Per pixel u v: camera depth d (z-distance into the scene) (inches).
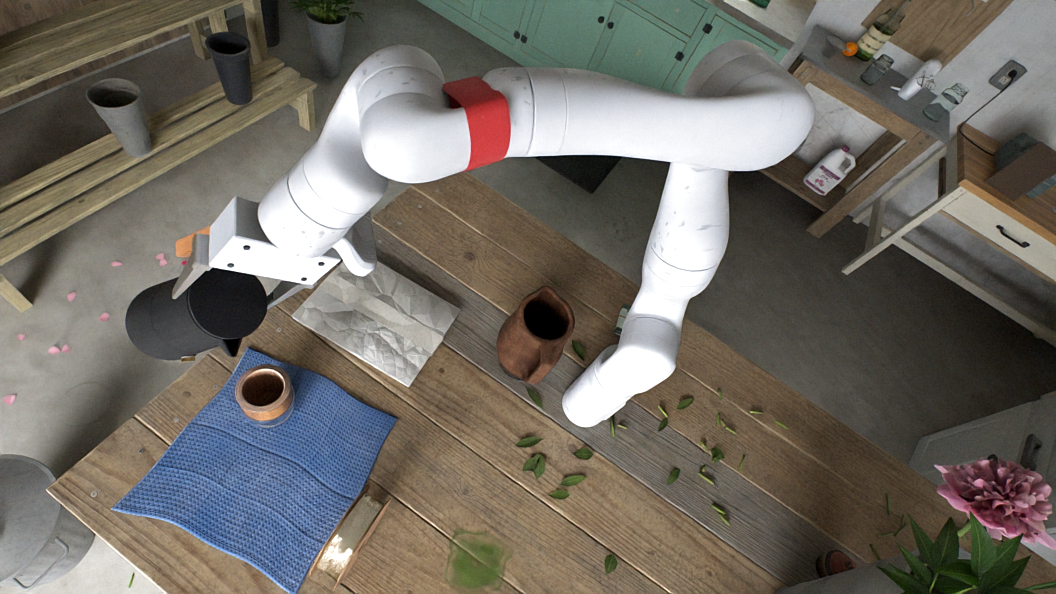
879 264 120.36
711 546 37.31
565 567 33.96
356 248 19.49
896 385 100.44
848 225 125.55
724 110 16.23
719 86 17.61
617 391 33.70
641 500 37.81
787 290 106.83
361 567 30.93
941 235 119.82
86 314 67.79
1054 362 118.43
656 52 103.85
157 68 94.19
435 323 40.70
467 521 33.92
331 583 30.09
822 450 44.47
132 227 76.14
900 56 101.94
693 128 16.40
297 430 34.11
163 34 95.96
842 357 100.62
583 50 111.77
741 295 102.40
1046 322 119.75
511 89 14.85
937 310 116.87
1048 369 116.36
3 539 43.83
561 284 46.72
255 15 82.13
